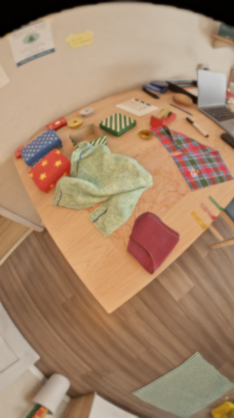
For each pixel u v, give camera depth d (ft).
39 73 0.736
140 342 3.205
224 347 3.016
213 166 1.387
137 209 1.305
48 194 1.362
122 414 2.210
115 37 0.580
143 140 1.472
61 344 3.184
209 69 1.483
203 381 2.741
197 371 2.872
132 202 1.212
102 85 1.465
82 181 1.153
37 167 1.234
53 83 1.011
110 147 1.456
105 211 1.292
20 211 2.652
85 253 1.244
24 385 1.934
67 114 1.652
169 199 1.320
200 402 2.444
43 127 1.579
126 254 1.237
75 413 1.780
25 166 1.457
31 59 0.453
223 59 1.103
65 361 3.063
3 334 2.542
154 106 1.624
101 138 1.296
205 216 1.288
